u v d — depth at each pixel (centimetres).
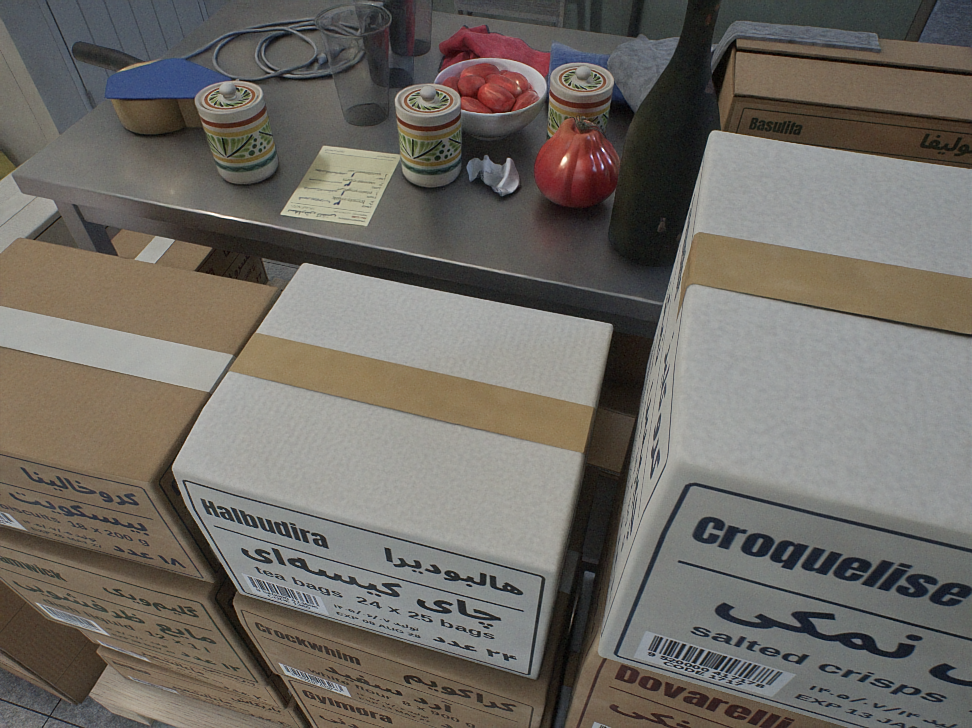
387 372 61.9
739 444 33.4
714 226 43.7
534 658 63.5
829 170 47.9
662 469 35.3
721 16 266.4
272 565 63.9
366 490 54.3
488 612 58.3
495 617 58.7
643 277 76.2
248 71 105.5
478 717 75.3
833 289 39.9
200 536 70.1
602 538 124.8
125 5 223.3
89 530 71.8
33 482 66.0
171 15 243.7
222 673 96.5
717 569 38.1
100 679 120.3
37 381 67.7
